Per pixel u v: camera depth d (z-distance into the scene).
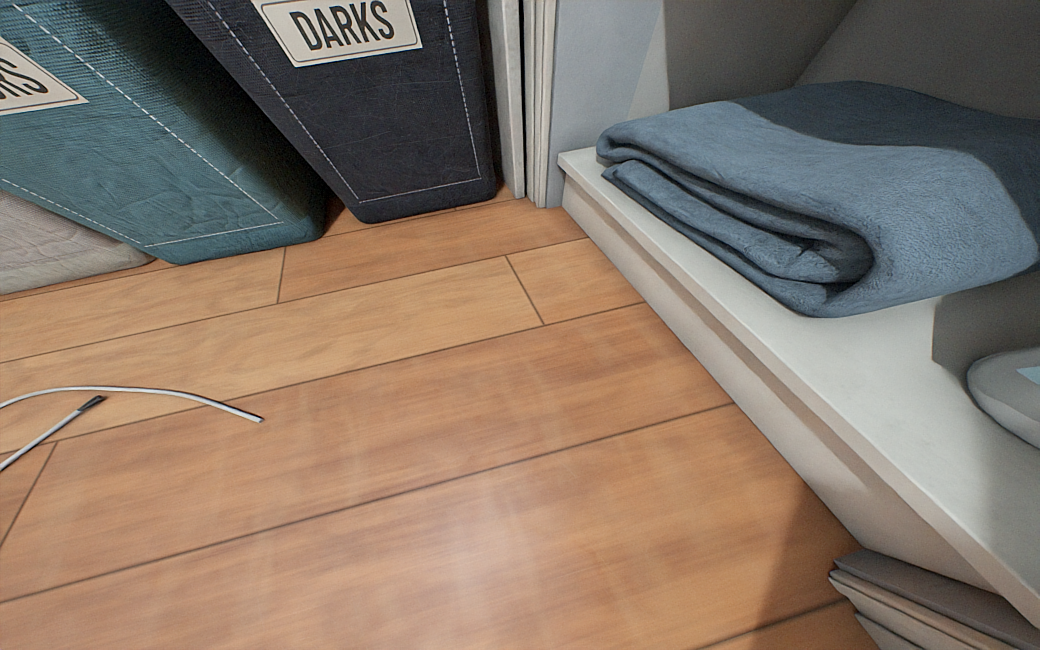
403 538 0.260
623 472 0.278
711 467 0.275
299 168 0.530
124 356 0.404
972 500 0.161
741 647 0.208
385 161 0.437
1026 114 0.275
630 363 0.344
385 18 0.296
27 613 0.248
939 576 0.190
